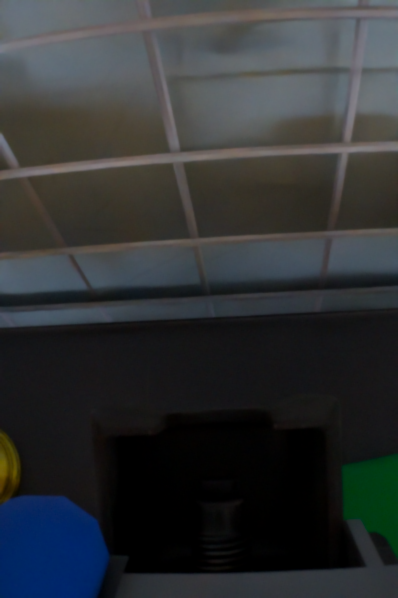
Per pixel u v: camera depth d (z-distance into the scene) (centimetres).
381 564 15.3
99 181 47.6
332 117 40.6
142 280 64.3
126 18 32.5
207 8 31.9
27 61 35.2
